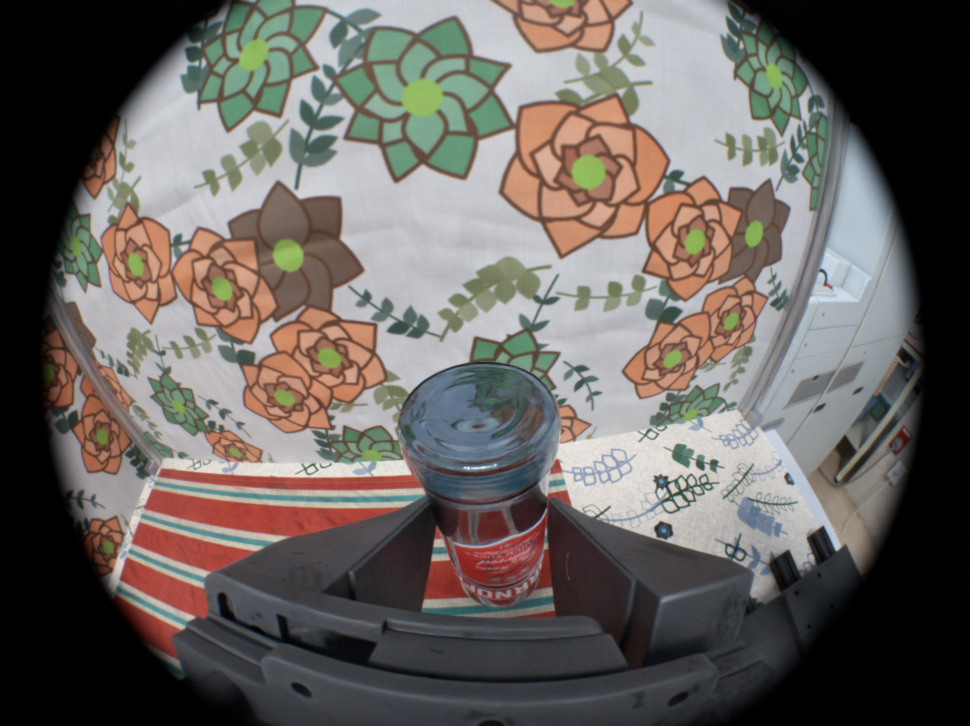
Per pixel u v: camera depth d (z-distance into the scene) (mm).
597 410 352
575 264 245
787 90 137
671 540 271
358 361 283
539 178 203
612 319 279
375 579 54
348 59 139
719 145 182
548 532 107
